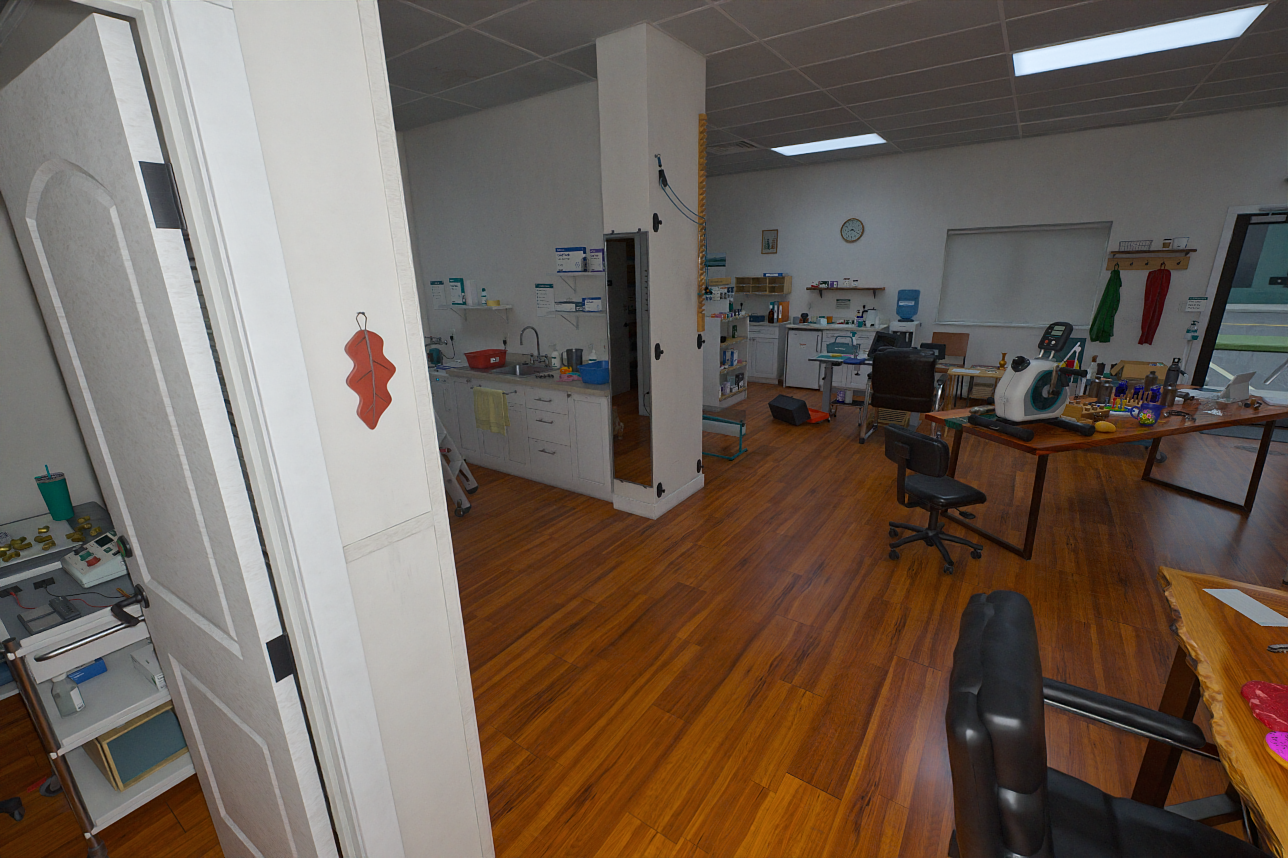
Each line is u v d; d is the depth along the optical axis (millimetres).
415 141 5209
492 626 2767
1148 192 5725
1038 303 6549
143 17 687
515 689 2348
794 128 5492
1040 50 3563
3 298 2323
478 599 2997
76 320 1094
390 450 1012
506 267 4939
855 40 3351
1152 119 5467
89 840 1614
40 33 1504
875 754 1998
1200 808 1725
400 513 1048
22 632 1503
